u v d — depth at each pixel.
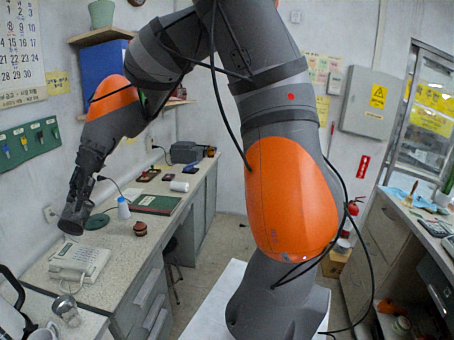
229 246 2.160
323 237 0.315
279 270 0.460
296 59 0.241
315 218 0.294
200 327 0.599
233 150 2.166
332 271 1.778
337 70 1.445
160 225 1.033
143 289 0.852
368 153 1.811
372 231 1.261
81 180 0.510
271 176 0.296
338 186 0.331
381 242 1.140
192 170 1.605
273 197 0.299
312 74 1.533
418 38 0.986
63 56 0.665
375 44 1.181
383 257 1.100
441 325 0.949
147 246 0.907
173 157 1.767
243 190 2.418
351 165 1.938
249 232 2.356
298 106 0.268
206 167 1.715
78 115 0.883
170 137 2.043
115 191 1.353
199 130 2.108
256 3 0.192
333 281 1.795
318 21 1.218
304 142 0.276
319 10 1.151
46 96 0.666
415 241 0.888
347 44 1.271
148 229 1.006
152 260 0.933
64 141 0.849
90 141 0.473
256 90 0.276
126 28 0.961
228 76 0.302
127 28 0.969
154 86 0.381
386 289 1.116
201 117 2.019
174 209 1.147
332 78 1.464
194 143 1.781
